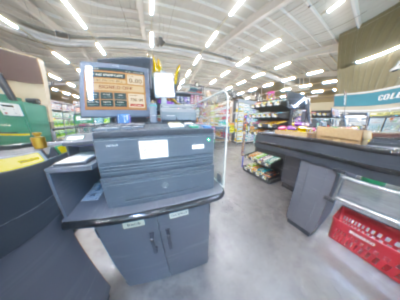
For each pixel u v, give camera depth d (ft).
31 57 7.639
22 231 0.600
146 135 1.202
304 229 2.876
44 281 0.767
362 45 14.797
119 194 1.183
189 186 1.516
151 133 1.218
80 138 1.090
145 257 1.524
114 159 1.117
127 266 1.433
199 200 1.457
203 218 1.783
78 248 1.137
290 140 3.117
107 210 1.151
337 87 19.466
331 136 2.321
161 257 1.642
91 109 1.567
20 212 0.599
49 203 0.793
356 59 15.603
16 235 0.581
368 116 14.689
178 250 1.743
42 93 8.488
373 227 2.114
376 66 13.903
